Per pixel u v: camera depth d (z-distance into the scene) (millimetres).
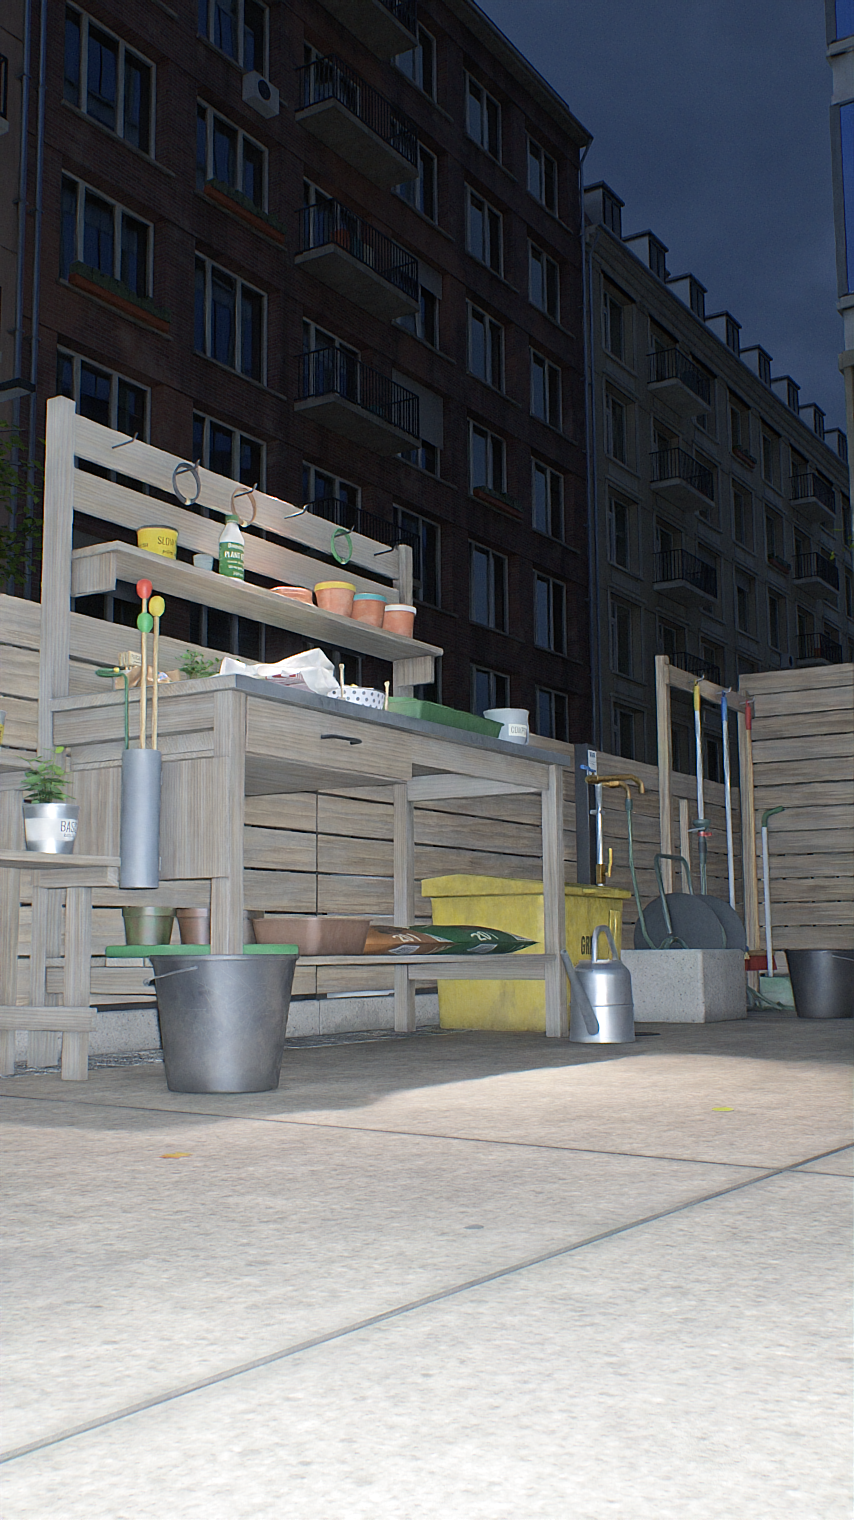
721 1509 671
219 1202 1499
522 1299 1073
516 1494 690
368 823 4825
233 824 3087
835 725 7704
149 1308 1055
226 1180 1643
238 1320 1019
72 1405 831
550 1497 686
